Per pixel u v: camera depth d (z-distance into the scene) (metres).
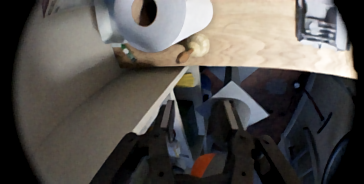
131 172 0.068
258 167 0.069
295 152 0.959
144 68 0.577
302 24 0.195
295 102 1.135
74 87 0.356
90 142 0.213
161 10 0.125
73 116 0.315
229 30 0.301
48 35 0.222
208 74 1.410
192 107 0.841
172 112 0.103
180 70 0.467
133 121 0.259
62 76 0.305
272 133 1.553
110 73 0.519
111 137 0.223
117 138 0.219
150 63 0.477
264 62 0.311
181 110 0.782
